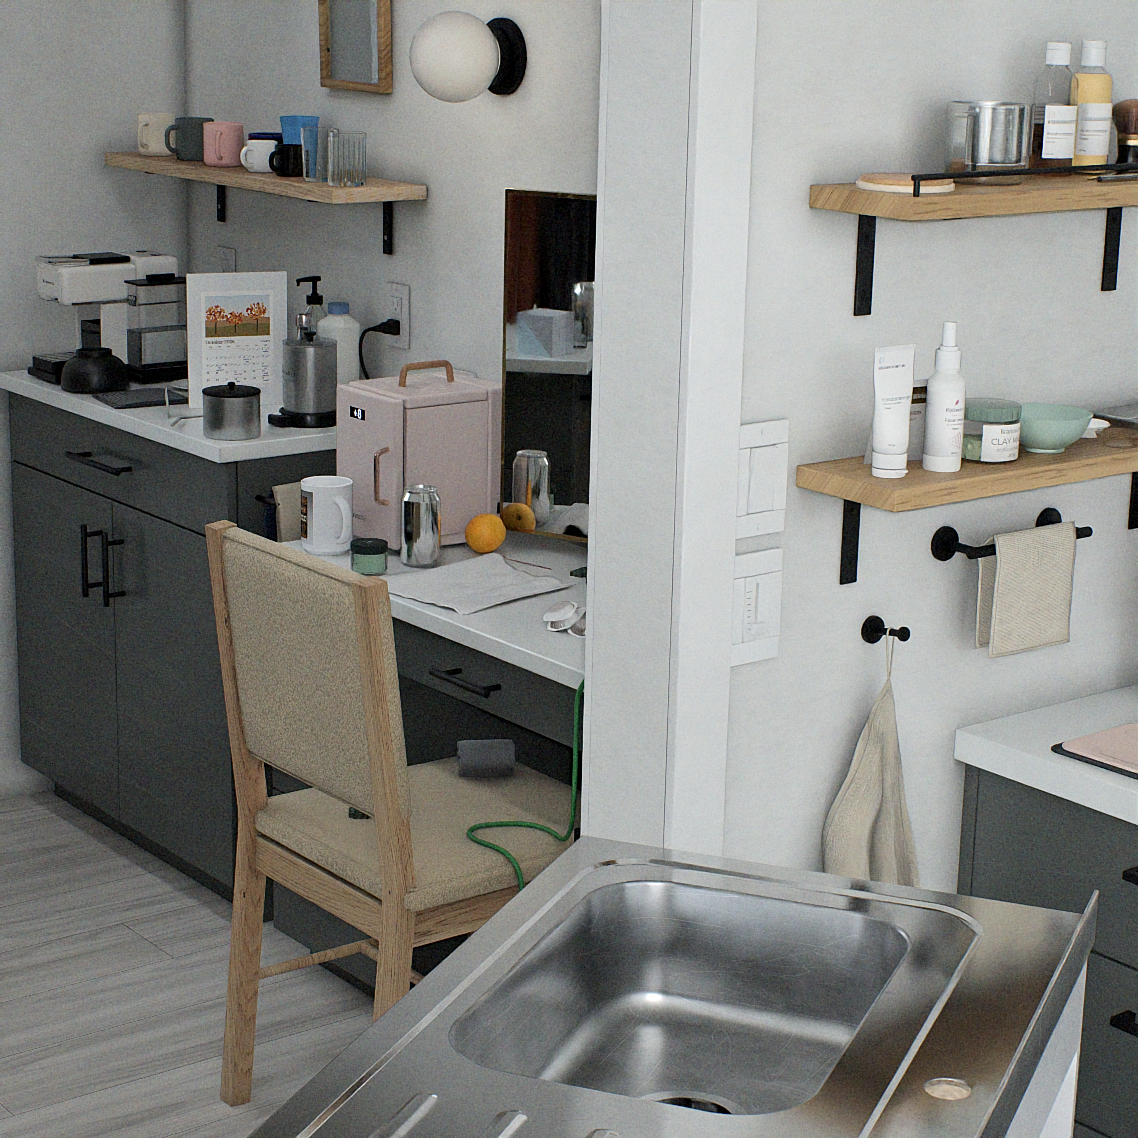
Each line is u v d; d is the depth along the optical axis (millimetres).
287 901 4199
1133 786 2517
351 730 3350
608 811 2516
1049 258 2624
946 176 2304
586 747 2531
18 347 4869
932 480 2398
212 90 4890
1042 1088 2045
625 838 2500
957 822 2728
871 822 2583
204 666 4362
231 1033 3738
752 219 2349
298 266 4723
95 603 4672
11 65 4735
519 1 4062
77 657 4767
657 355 2355
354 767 3372
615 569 2452
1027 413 2592
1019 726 2705
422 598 3753
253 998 3733
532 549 4095
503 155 4155
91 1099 3768
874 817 2589
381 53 4363
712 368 2339
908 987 2057
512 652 3534
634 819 2483
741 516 2416
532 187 4103
